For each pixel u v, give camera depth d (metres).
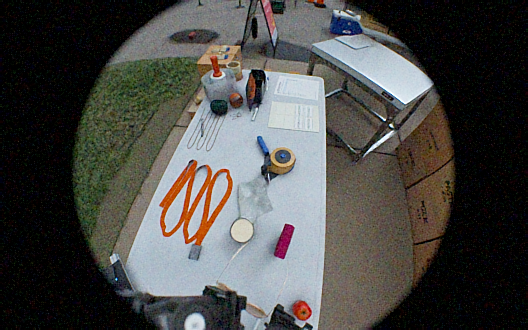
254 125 0.912
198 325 0.159
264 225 0.656
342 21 2.958
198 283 0.557
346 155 1.693
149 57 2.847
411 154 1.458
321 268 0.577
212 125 0.917
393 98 0.985
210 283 0.557
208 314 0.174
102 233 1.315
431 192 1.154
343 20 2.934
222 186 0.739
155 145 1.786
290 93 1.041
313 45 1.287
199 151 0.833
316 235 0.634
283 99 1.014
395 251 1.235
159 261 0.589
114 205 1.449
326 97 1.989
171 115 2.010
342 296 1.104
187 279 0.562
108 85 2.500
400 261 1.194
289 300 0.530
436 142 1.146
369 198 1.465
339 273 1.183
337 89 2.047
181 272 0.573
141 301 0.164
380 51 1.293
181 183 0.746
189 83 2.312
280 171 0.742
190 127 0.913
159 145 1.785
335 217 1.391
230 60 1.843
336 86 2.260
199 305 0.173
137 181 1.572
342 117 1.957
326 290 1.130
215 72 0.899
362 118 1.952
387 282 1.126
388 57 1.244
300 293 0.540
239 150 0.832
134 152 1.745
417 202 1.297
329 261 1.228
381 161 1.654
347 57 1.196
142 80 2.440
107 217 1.387
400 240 1.275
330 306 1.076
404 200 1.445
